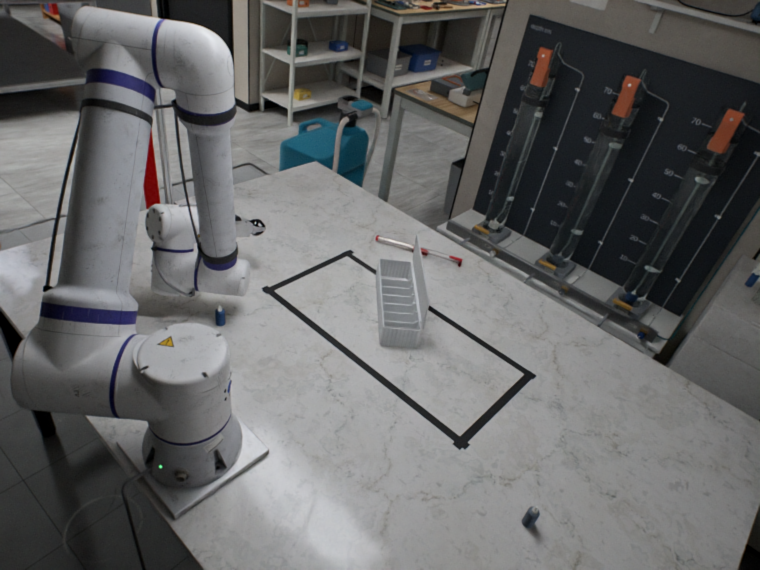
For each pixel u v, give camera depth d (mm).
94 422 1155
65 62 4224
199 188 1181
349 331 1506
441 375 1427
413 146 4597
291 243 1802
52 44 4493
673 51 1917
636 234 2213
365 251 1834
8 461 1859
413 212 3689
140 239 1688
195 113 1036
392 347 1482
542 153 2338
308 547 1017
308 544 1022
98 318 933
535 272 2275
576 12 2071
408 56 5118
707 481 1290
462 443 1263
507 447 1275
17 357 911
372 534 1057
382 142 4560
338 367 1392
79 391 919
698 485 1276
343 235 1891
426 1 5047
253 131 4323
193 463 1033
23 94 4184
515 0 2201
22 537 1675
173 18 4922
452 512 1120
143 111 983
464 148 4741
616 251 2297
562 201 2366
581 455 1291
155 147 3842
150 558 1684
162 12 4886
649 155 2062
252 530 1026
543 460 1262
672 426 1414
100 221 945
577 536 1123
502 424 1328
